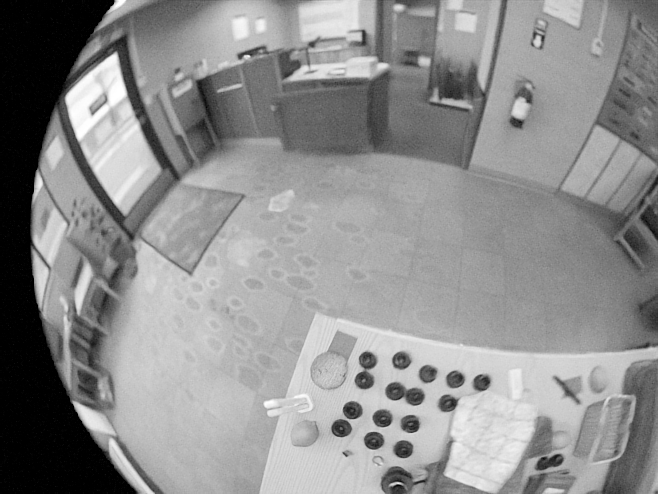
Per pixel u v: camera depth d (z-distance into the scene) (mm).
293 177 1830
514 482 186
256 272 1262
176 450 391
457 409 325
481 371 384
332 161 1974
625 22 388
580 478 161
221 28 1447
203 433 573
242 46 1993
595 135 1231
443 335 1097
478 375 372
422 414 333
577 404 304
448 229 1529
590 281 1281
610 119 1226
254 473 514
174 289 1098
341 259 1356
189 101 1460
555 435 250
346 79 1476
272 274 1263
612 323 1058
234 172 1906
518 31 892
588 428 252
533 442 265
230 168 1955
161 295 1045
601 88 924
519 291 1252
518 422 293
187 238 1373
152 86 990
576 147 1389
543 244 1480
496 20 910
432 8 4944
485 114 1472
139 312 904
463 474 228
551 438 246
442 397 347
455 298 1227
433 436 304
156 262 1203
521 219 1622
